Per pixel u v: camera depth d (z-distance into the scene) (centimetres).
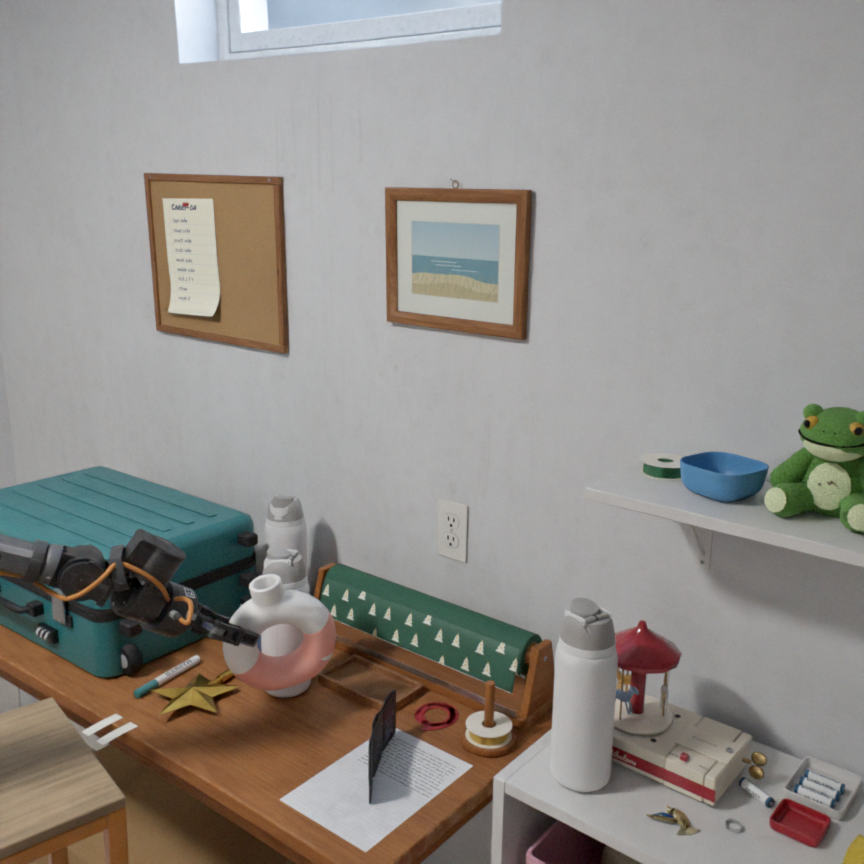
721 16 124.3
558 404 151.6
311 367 186.6
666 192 133.3
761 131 123.8
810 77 119.1
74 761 137.6
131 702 157.6
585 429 149.4
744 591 138.1
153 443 226.7
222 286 197.1
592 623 121.2
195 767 140.6
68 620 165.8
